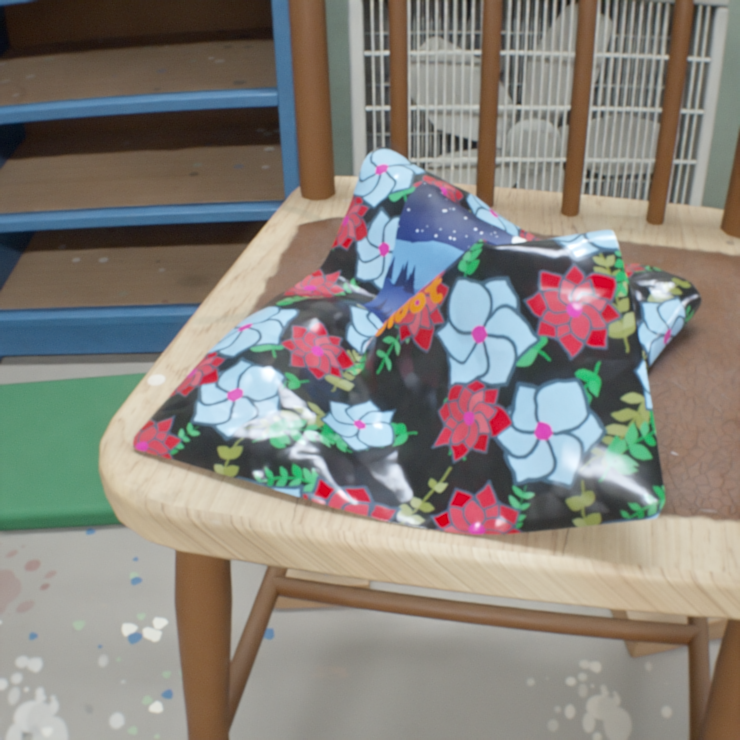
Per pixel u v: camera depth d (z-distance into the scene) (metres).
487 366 0.438
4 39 1.355
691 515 0.421
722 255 0.624
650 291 0.537
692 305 0.536
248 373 0.486
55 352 1.352
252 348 0.503
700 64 1.201
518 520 0.410
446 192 0.581
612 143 1.271
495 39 0.627
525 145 1.301
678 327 0.531
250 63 1.227
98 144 1.428
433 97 1.274
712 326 0.551
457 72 1.265
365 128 1.263
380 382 0.496
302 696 0.893
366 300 0.578
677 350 0.531
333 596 0.734
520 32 1.277
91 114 1.127
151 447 0.465
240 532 0.429
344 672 0.917
